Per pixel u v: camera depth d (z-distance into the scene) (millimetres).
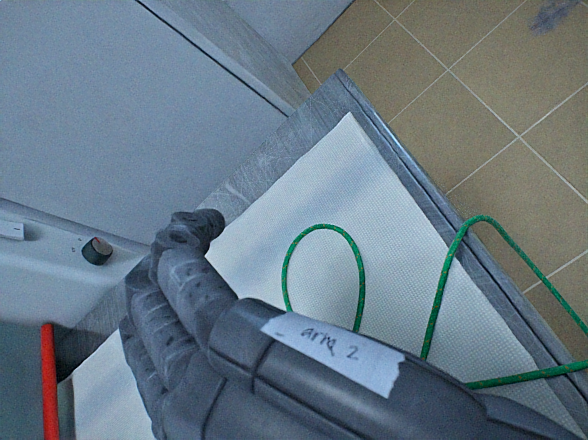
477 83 1302
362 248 377
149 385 142
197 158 1227
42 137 1025
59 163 1089
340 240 392
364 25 1657
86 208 1217
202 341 111
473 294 311
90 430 529
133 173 1188
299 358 99
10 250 508
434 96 1379
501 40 1297
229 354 104
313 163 441
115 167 1154
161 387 139
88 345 590
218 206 512
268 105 1182
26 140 1017
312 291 395
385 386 92
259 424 102
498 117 1233
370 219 380
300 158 452
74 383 578
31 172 1080
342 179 411
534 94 1190
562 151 1105
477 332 301
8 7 819
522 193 1133
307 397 96
